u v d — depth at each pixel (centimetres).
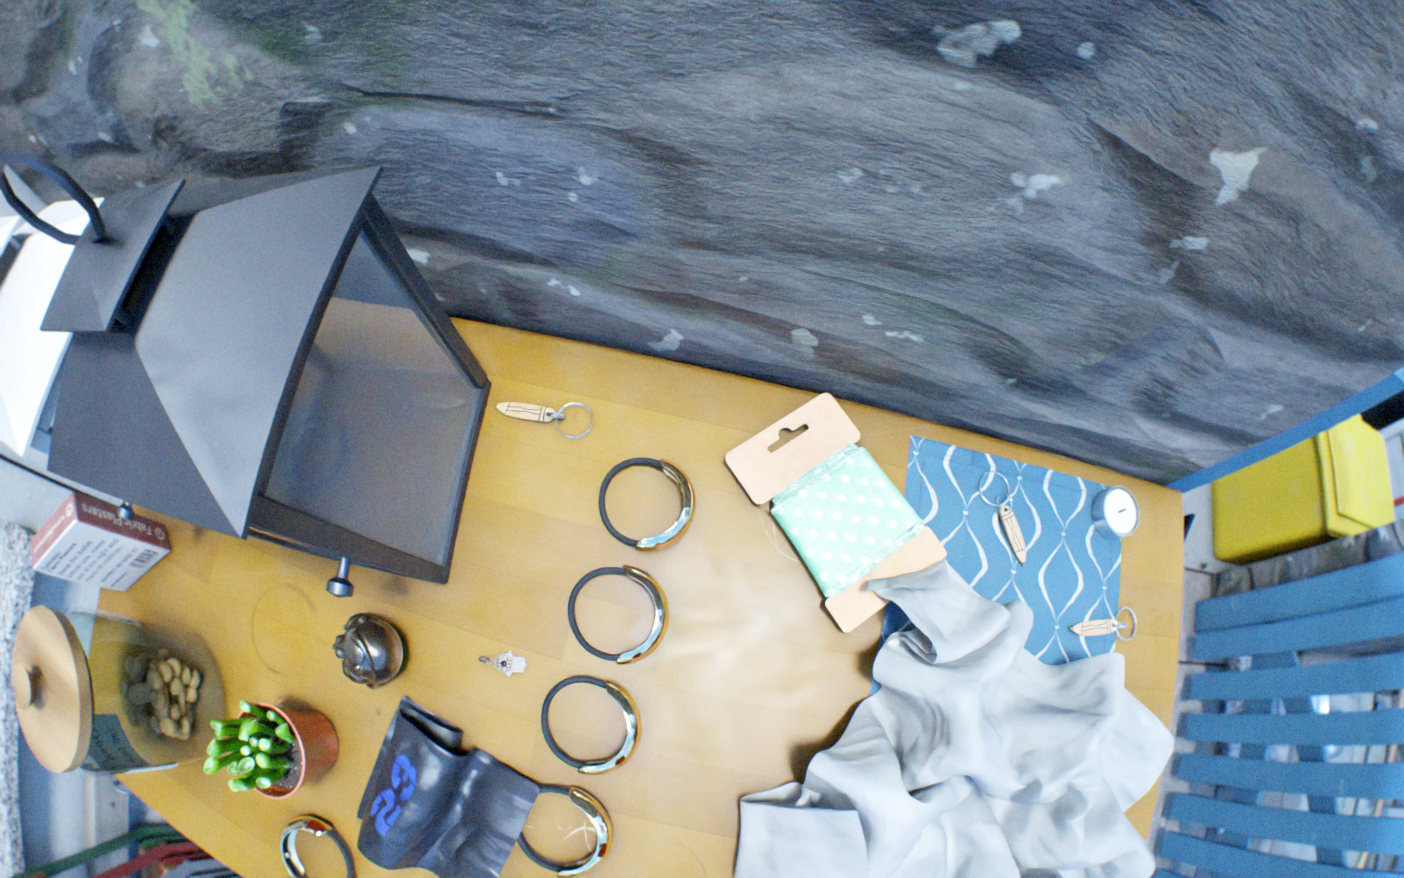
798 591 35.0
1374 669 53.3
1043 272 23.1
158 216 12.7
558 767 31.0
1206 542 127.2
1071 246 21.0
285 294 16.7
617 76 19.0
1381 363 16.8
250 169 26.4
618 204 26.3
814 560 33.9
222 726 22.5
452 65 19.1
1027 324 27.0
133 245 12.1
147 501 14.6
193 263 14.5
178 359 14.0
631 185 24.9
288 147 24.5
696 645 33.7
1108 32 11.9
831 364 36.3
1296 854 91.5
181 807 26.7
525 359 39.2
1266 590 95.3
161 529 32.8
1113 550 36.3
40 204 29.9
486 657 32.5
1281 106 10.4
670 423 38.1
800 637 34.1
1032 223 20.7
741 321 34.1
